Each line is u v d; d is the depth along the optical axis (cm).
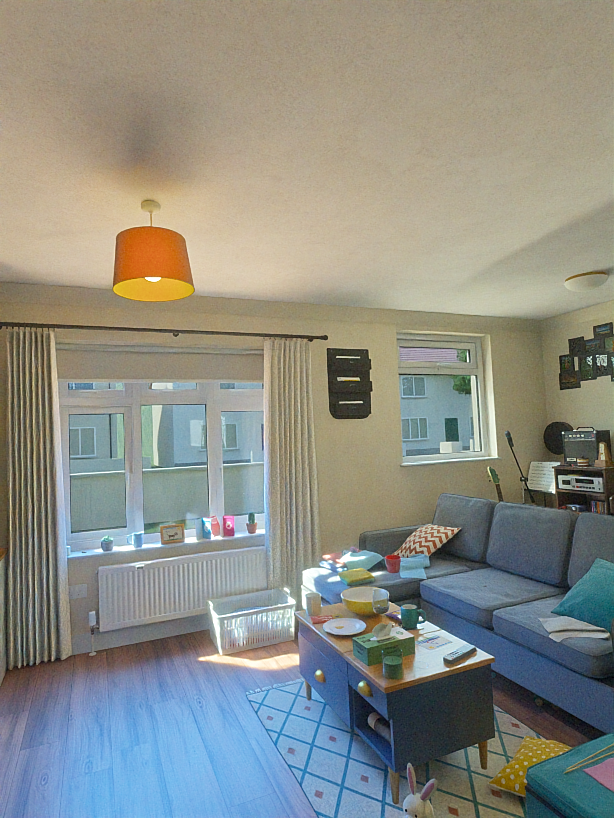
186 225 247.3
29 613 313.1
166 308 366.3
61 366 346.9
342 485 414.9
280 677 285.5
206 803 188.9
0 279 314.3
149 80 147.3
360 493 421.1
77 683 288.7
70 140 174.5
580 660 211.0
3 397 323.2
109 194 213.4
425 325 458.1
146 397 374.0
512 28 133.8
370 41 136.2
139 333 359.0
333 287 361.7
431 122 173.1
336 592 303.4
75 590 331.6
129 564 338.3
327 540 406.4
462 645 213.3
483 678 199.7
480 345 498.3
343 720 215.0
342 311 419.0
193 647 332.1
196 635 352.4
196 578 354.6
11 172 193.1
